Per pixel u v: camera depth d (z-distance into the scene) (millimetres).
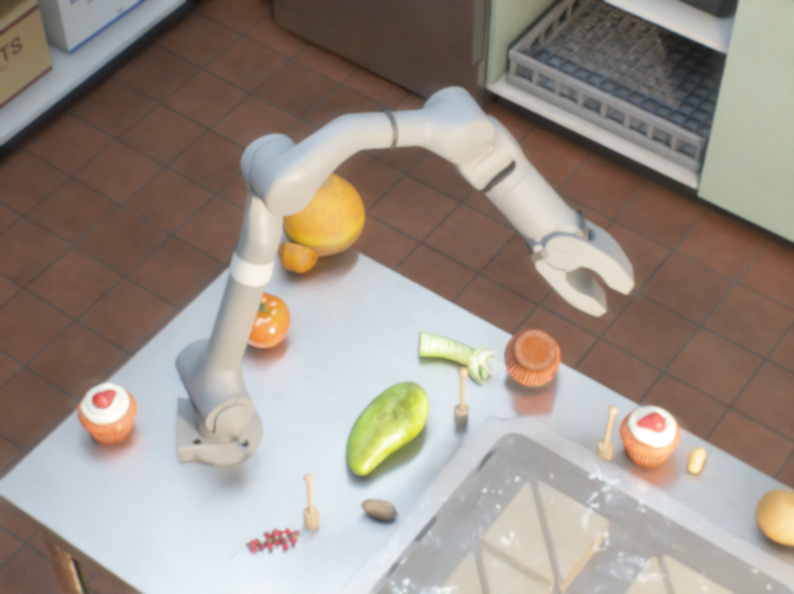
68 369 3272
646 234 3510
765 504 1957
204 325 2194
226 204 3572
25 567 2971
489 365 2147
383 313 2207
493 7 3480
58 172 3638
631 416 2016
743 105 3192
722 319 3353
